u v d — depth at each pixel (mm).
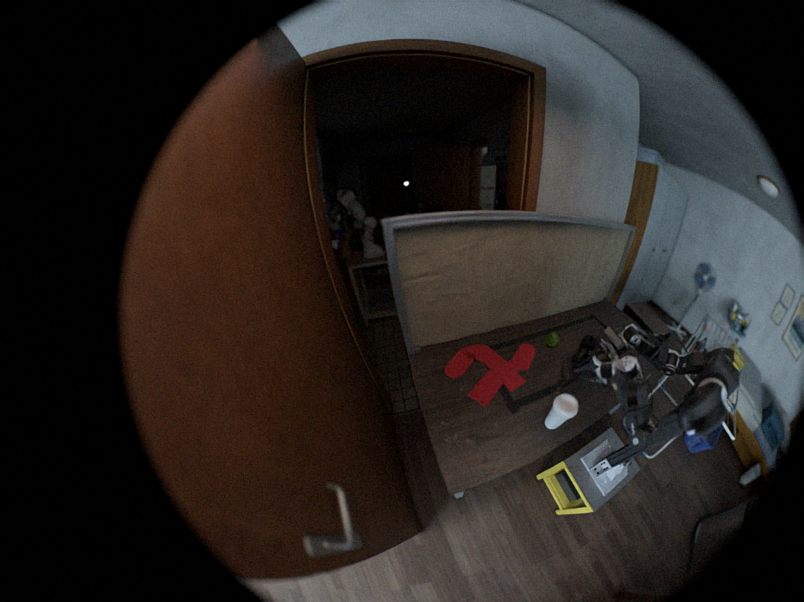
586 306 1233
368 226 1643
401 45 237
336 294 749
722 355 256
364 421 697
